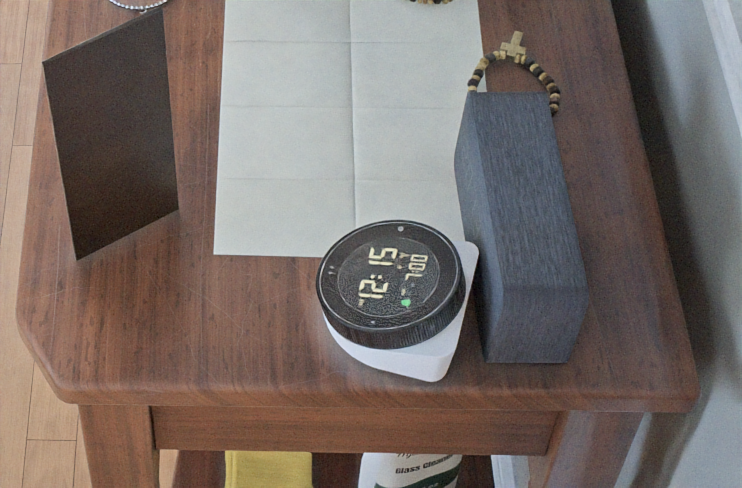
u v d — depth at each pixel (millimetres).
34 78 2046
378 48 983
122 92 815
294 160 930
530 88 949
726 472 840
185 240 899
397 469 1261
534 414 903
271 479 1350
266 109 959
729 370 834
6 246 1866
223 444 960
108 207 877
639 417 874
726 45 814
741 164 811
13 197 1915
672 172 941
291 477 1350
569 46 969
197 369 840
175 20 1019
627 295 844
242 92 970
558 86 948
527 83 952
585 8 989
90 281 886
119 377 842
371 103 953
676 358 815
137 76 813
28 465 1666
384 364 817
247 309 863
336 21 1003
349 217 897
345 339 821
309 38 995
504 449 939
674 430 941
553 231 792
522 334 792
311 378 829
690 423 907
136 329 862
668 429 954
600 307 840
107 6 1034
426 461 1259
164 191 895
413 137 932
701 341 884
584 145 915
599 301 843
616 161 905
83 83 794
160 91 831
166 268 887
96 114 816
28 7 2137
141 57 804
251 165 930
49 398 1719
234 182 923
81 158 835
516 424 914
